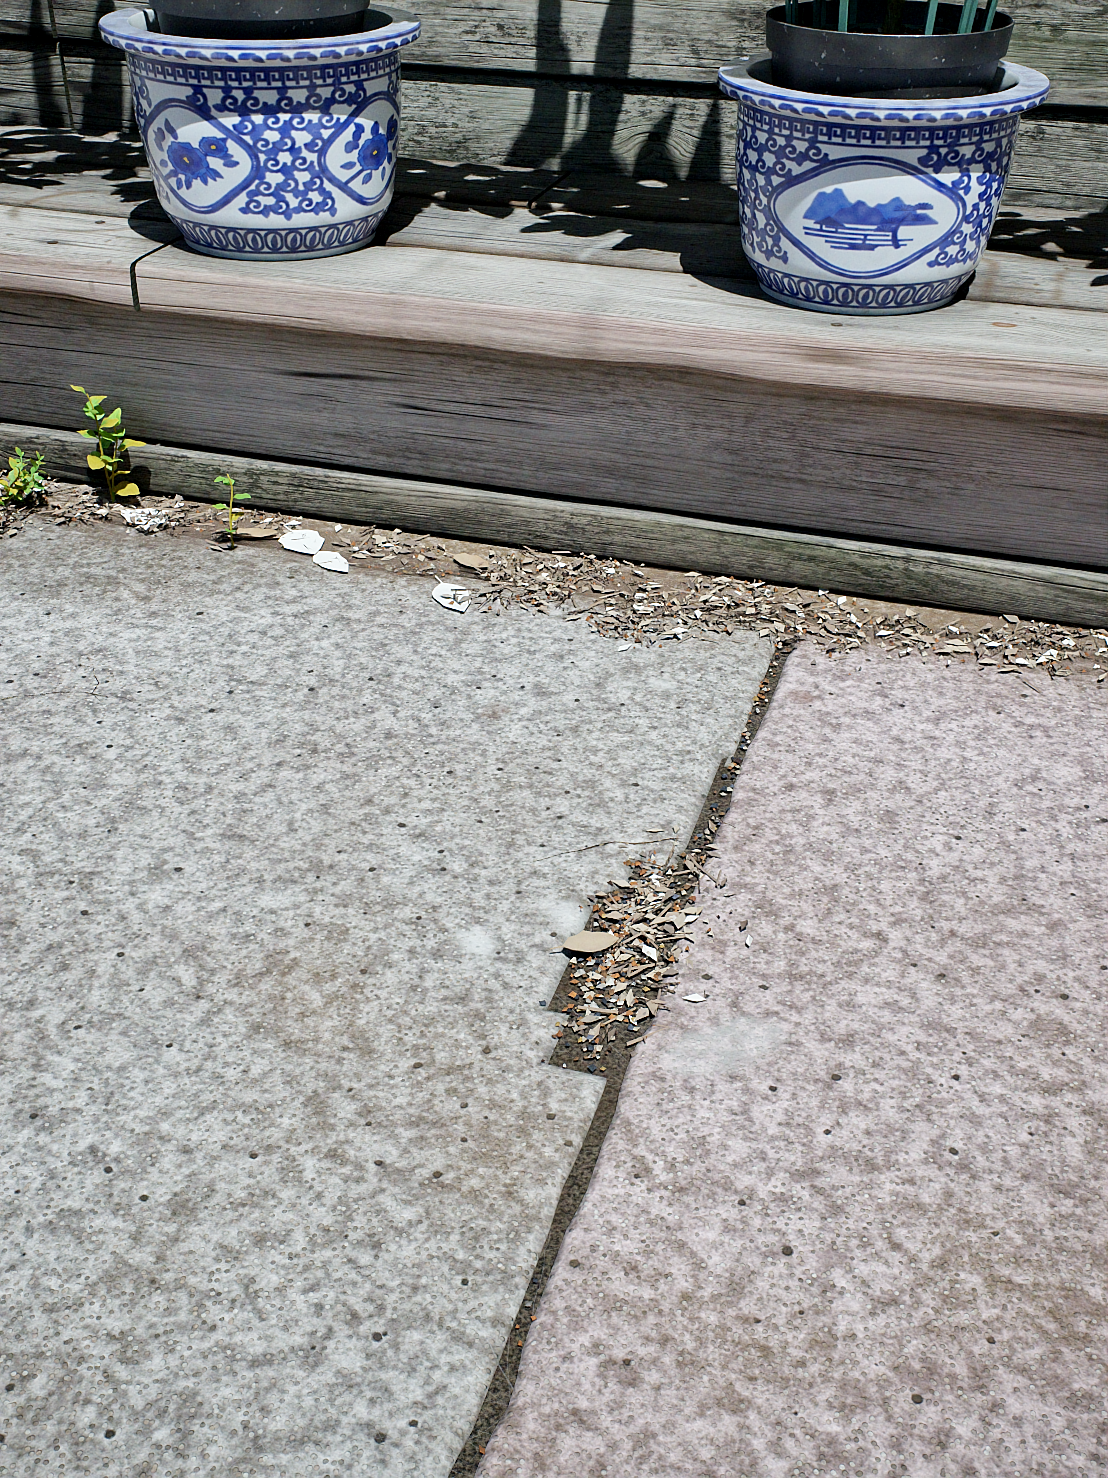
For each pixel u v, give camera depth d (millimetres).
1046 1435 583
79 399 1281
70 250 1174
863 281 1036
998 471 1086
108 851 881
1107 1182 686
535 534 1206
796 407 1105
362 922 830
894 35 960
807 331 1031
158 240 1199
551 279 1126
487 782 944
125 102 1523
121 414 1277
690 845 898
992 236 1237
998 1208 673
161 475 1282
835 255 1029
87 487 1311
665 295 1096
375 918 833
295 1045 751
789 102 977
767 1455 575
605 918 841
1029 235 1240
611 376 1134
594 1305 628
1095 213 1301
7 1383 596
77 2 1479
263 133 1086
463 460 1205
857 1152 698
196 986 786
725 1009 776
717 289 1109
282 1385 596
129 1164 687
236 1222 661
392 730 993
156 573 1177
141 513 1256
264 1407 588
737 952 813
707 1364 606
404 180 1376
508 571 1179
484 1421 588
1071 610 1109
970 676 1059
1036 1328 622
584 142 1410
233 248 1153
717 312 1064
